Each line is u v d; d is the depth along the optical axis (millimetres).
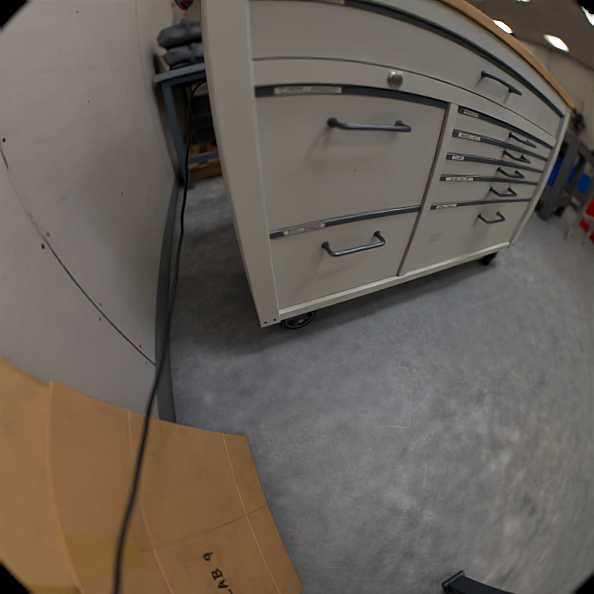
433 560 315
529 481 390
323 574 330
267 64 215
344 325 802
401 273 677
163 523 190
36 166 201
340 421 605
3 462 54
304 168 359
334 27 192
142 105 775
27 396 121
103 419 210
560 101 288
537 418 520
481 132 381
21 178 168
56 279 270
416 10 160
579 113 1782
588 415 447
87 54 241
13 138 123
